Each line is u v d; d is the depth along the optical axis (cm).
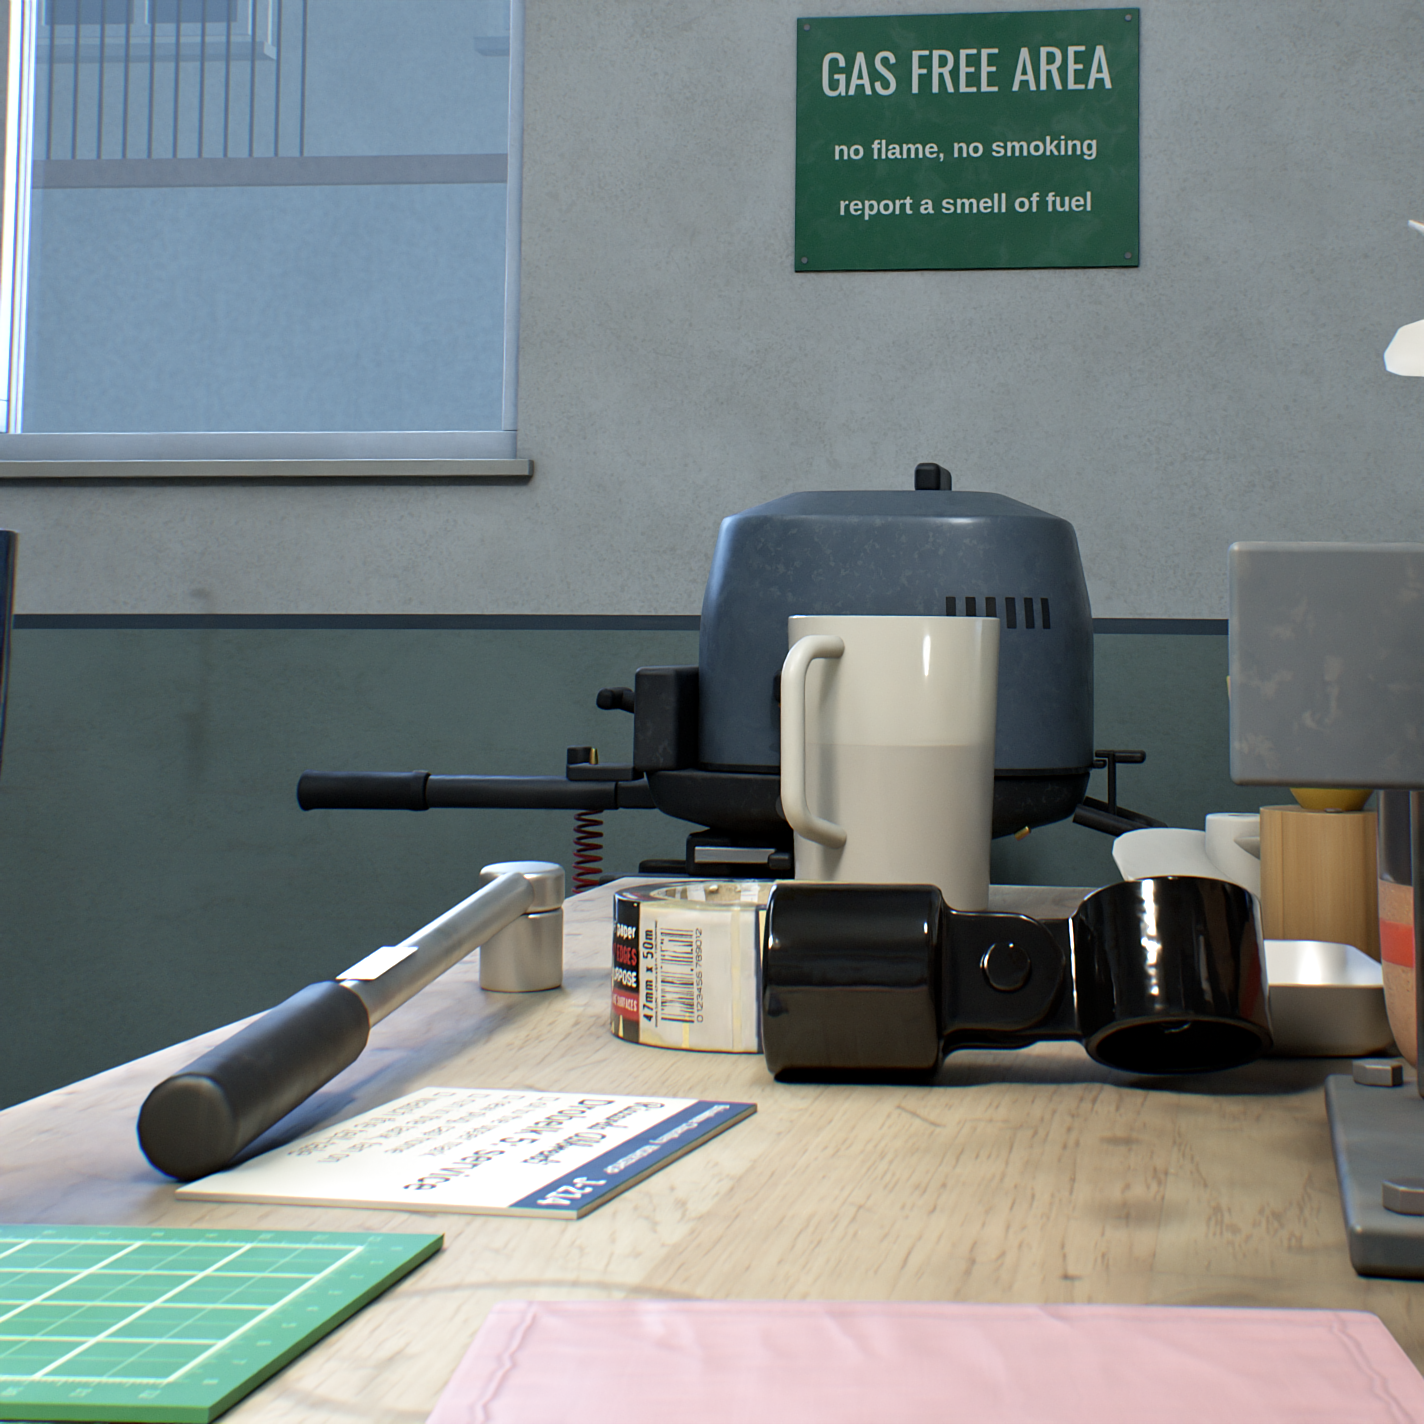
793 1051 80.2
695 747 236.9
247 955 300.5
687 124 303.2
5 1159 69.9
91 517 308.9
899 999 79.4
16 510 310.3
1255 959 80.4
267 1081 69.1
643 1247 59.3
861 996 79.5
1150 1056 83.0
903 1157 69.7
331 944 299.2
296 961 299.6
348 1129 72.2
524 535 300.9
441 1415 46.5
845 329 297.8
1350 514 287.2
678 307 301.0
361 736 301.3
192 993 301.0
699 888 95.3
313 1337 51.3
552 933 102.3
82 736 306.2
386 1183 65.1
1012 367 294.5
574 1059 85.5
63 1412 46.7
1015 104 297.1
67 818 305.4
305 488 305.4
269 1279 55.3
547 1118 73.7
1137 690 288.6
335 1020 75.4
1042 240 295.0
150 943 302.4
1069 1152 70.6
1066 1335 51.7
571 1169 66.7
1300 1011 86.9
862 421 296.4
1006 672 222.5
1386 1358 50.7
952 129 297.9
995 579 223.7
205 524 306.8
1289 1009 86.9
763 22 303.1
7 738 307.5
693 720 236.1
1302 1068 85.1
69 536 309.1
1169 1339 51.6
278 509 305.6
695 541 297.9
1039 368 294.0
